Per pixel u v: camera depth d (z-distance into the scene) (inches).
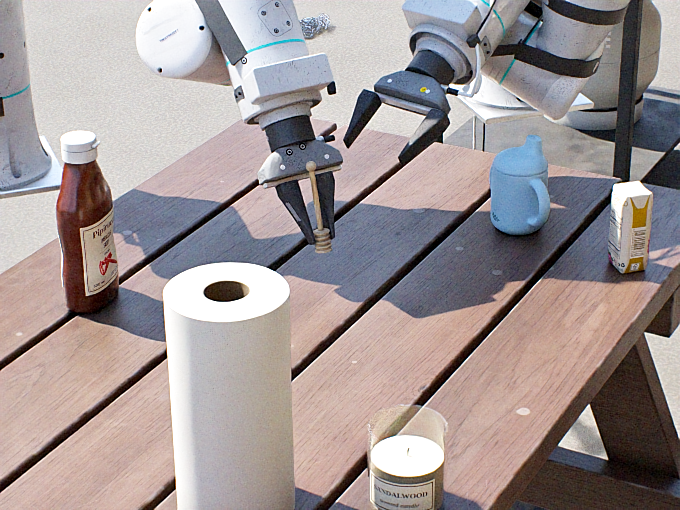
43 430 65.92
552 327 73.03
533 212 80.50
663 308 79.37
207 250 80.15
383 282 77.00
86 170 72.20
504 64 83.72
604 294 75.75
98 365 70.44
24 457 64.20
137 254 79.84
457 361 71.04
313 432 65.61
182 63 76.62
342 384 68.86
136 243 80.91
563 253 80.99
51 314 74.52
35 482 62.68
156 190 86.49
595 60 83.07
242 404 56.74
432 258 79.17
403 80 78.95
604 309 74.47
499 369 69.84
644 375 83.33
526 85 83.83
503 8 80.04
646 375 83.39
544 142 148.59
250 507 58.73
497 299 75.41
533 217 80.56
